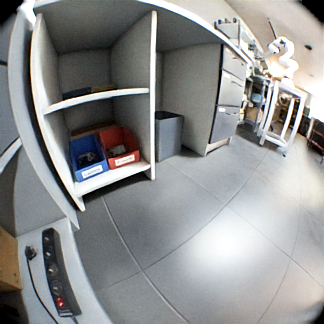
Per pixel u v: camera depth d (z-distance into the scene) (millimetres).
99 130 668
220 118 707
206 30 296
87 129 653
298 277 145
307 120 2549
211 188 609
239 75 601
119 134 705
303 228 323
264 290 182
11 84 78
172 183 635
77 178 452
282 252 277
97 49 477
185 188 608
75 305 111
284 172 736
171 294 241
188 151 911
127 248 363
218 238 393
